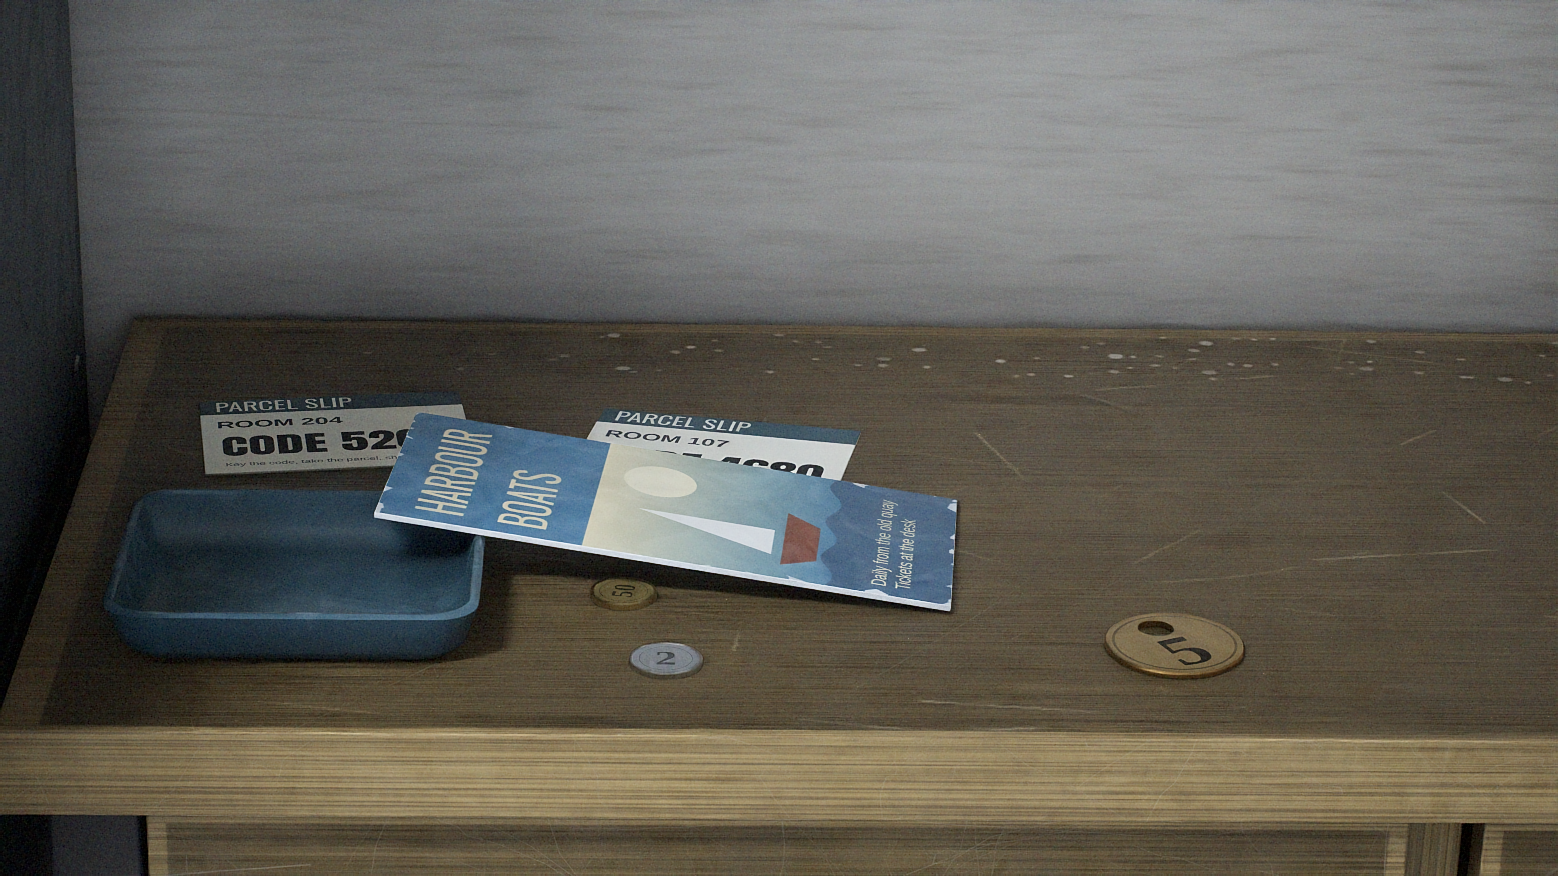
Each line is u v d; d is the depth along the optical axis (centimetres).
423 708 131.0
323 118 162.6
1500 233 166.2
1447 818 131.7
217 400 155.9
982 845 132.9
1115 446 153.7
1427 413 157.7
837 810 130.8
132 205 163.8
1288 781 130.9
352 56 161.6
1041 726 130.8
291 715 130.3
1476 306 167.5
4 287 141.1
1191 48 162.5
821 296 166.4
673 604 139.1
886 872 133.2
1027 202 165.0
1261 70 163.0
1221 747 130.4
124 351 160.7
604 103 162.7
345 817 131.7
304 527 142.3
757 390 158.3
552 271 165.5
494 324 164.5
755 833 132.4
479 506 140.5
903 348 163.0
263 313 165.9
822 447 152.6
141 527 140.0
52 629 136.0
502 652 135.1
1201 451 153.4
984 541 144.8
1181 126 163.9
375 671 133.5
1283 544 145.2
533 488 142.7
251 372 158.8
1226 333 165.5
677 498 143.8
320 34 161.2
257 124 162.6
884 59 162.3
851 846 132.8
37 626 136.2
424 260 165.2
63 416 156.1
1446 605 140.5
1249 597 140.8
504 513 140.3
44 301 150.8
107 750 129.1
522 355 161.3
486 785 130.1
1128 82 163.0
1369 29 162.5
